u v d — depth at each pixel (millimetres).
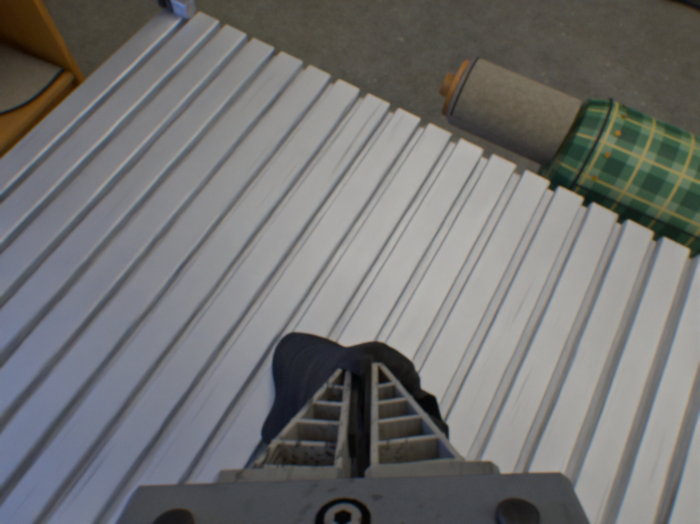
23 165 501
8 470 393
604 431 432
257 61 572
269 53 579
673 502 414
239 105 546
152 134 526
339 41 1742
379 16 1801
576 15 1865
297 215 497
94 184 497
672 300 485
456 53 1753
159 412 417
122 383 424
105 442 416
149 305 456
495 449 421
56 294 454
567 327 468
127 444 405
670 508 412
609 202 818
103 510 388
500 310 470
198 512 82
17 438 402
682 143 800
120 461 400
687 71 1786
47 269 460
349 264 480
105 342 437
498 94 835
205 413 418
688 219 789
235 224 489
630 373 454
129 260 468
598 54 1792
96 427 409
